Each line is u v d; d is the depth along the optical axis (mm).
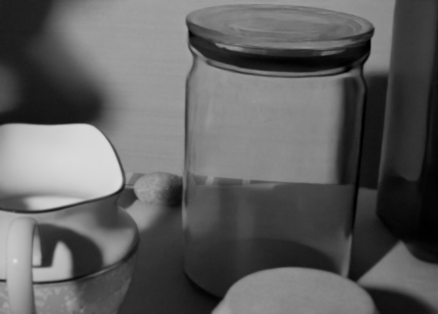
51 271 334
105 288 349
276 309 351
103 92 758
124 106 760
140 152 769
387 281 479
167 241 525
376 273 489
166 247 517
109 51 748
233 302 356
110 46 747
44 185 405
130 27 740
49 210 330
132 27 740
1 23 753
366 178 751
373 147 743
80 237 345
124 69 751
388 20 713
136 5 735
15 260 298
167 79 749
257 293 364
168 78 748
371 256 511
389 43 718
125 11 737
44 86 764
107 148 389
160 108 756
